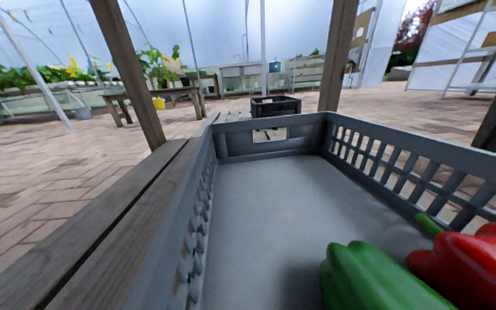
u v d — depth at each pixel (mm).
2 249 511
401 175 217
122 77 487
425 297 92
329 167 339
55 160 1223
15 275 194
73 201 716
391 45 3843
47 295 173
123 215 286
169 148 562
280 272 163
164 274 82
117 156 1181
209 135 310
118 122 2140
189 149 536
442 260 118
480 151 144
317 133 378
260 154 388
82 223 264
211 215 227
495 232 114
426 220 152
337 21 447
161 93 1985
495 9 1608
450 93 2393
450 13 2241
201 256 166
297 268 165
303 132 375
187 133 1605
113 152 1271
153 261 77
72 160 1185
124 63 469
